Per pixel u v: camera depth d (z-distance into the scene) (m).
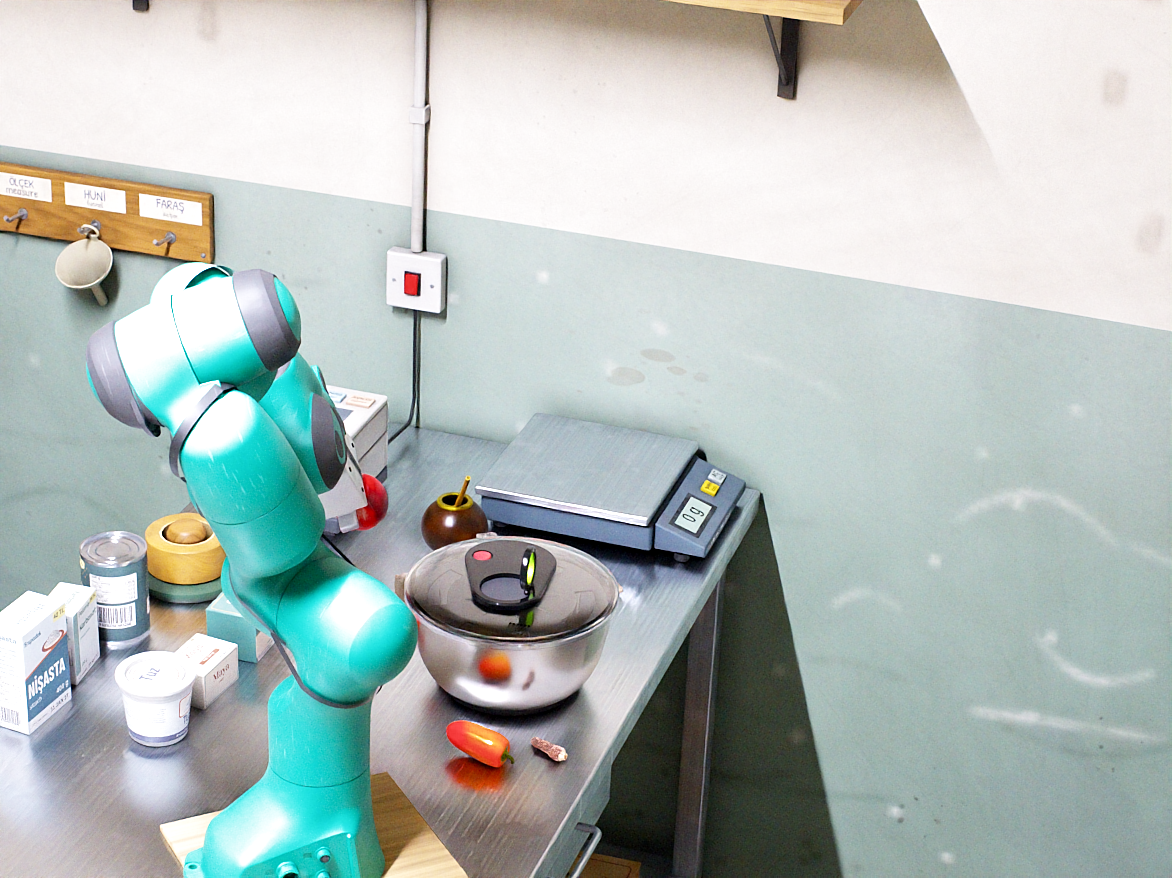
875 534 3.627
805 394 3.567
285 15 3.570
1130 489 3.470
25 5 3.697
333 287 3.736
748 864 3.945
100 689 3.080
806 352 3.539
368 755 2.688
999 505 3.545
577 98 3.484
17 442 4.048
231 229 3.749
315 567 2.577
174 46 3.647
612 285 3.590
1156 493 3.460
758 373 3.576
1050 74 3.256
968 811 3.776
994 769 3.730
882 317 3.480
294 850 2.661
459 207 3.614
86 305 3.891
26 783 2.887
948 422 3.515
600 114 3.483
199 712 3.045
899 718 3.745
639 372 3.636
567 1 3.427
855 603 3.685
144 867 2.753
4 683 2.959
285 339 2.419
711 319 3.564
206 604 3.280
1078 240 3.341
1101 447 3.457
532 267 3.618
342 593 2.537
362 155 3.627
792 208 3.453
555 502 3.441
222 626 3.145
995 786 3.742
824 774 3.828
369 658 2.518
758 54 3.373
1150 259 3.320
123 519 4.045
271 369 2.442
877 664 3.717
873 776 3.802
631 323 3.606
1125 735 3.636
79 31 3.687
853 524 3.631
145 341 2.406
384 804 2.874
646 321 3.597
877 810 3.826
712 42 3.386
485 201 3.597
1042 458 3.493
